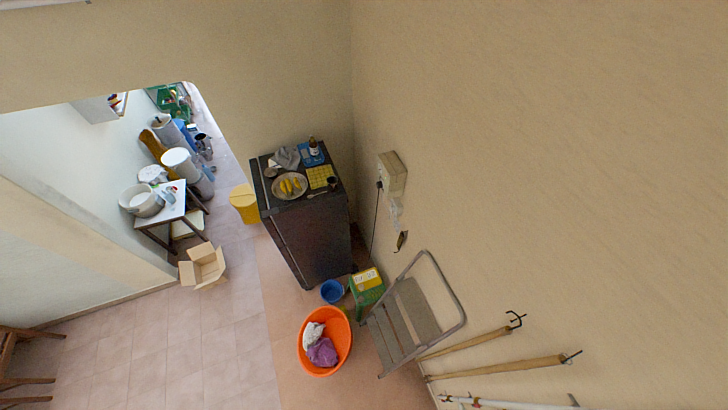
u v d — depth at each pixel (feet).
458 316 4.185
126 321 8.608
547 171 1.964
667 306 1.507
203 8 3.910
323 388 7.598
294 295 9.099
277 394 7.515
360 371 7.837
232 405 7.369
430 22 2.706
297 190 5.515
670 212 1.372
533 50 1.791
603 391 2.075
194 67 4.447
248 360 7.990
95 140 7.819
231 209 11.128
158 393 7.520
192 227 9.070
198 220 10.195
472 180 2.831
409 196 4.607
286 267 9.674
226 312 8.775
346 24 4.781
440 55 2.712
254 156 6.290
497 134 2.312
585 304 1.997
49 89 3.992
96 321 8.605
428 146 3.487
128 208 7.809
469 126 2.620
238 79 4.839
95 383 7.651
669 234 1.402
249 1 4.037
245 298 9.037
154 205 8.231
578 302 2.049
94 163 7.488
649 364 1.692
